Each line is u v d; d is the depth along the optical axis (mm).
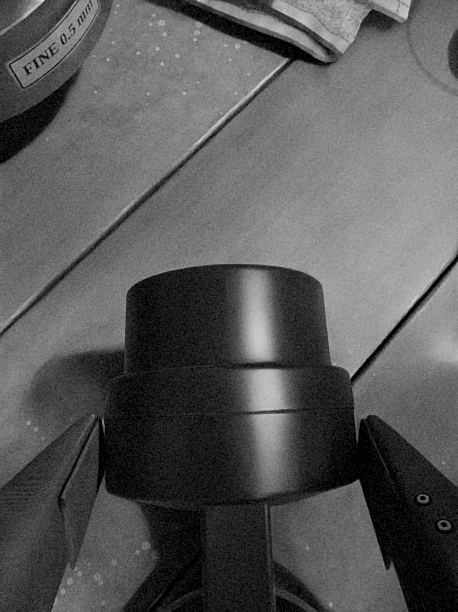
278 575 207
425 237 243
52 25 184
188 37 267
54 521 104
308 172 250
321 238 242
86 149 251
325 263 239
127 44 265
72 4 187
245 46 267
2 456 216
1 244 238
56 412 220
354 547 210
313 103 259
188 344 120
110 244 239
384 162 252
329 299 235
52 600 102
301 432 114
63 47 195
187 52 265
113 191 246
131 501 212
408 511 105
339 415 123
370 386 226
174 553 208
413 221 245
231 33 268
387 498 112
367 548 210
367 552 210
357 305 234
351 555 209
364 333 231
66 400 222
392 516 109
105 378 224
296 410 114
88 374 225
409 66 265
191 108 257
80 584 205
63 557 108
